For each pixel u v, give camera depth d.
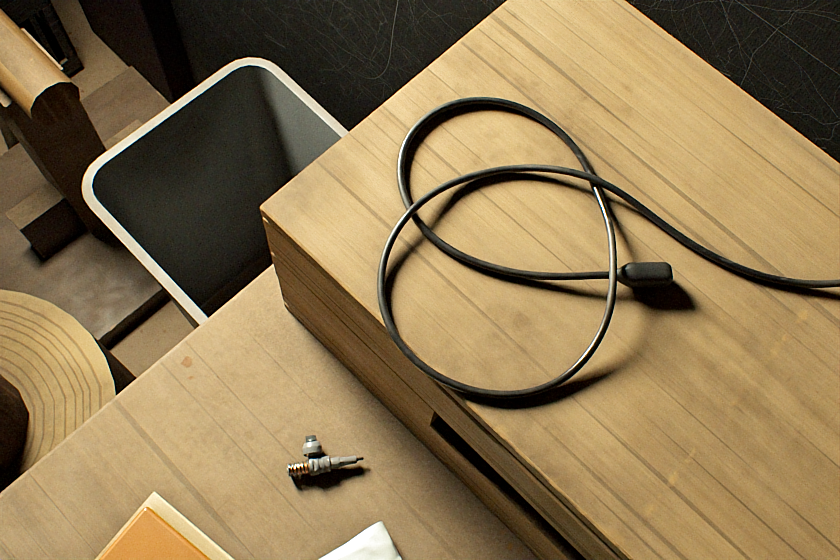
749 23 0.542
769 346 0.445
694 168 0.486
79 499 0.540
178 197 1.194
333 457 0.563
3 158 1.517
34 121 1.061
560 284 0.450
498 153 0.480
